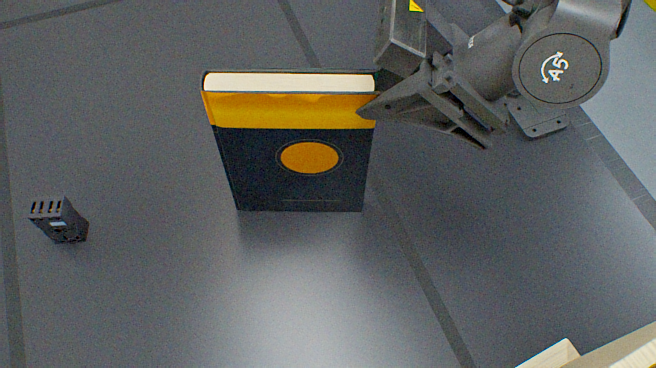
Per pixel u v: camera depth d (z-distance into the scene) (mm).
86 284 613
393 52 364
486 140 460
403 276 622
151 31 822
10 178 684
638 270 629
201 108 746
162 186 681
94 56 794
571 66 324
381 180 689
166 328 588
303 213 663
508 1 387
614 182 692
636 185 693
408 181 689
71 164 696
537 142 723
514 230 654
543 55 327
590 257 637
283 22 836
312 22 836
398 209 668
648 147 1783
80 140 716
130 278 617
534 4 387
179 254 633
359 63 793
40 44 805
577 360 488
